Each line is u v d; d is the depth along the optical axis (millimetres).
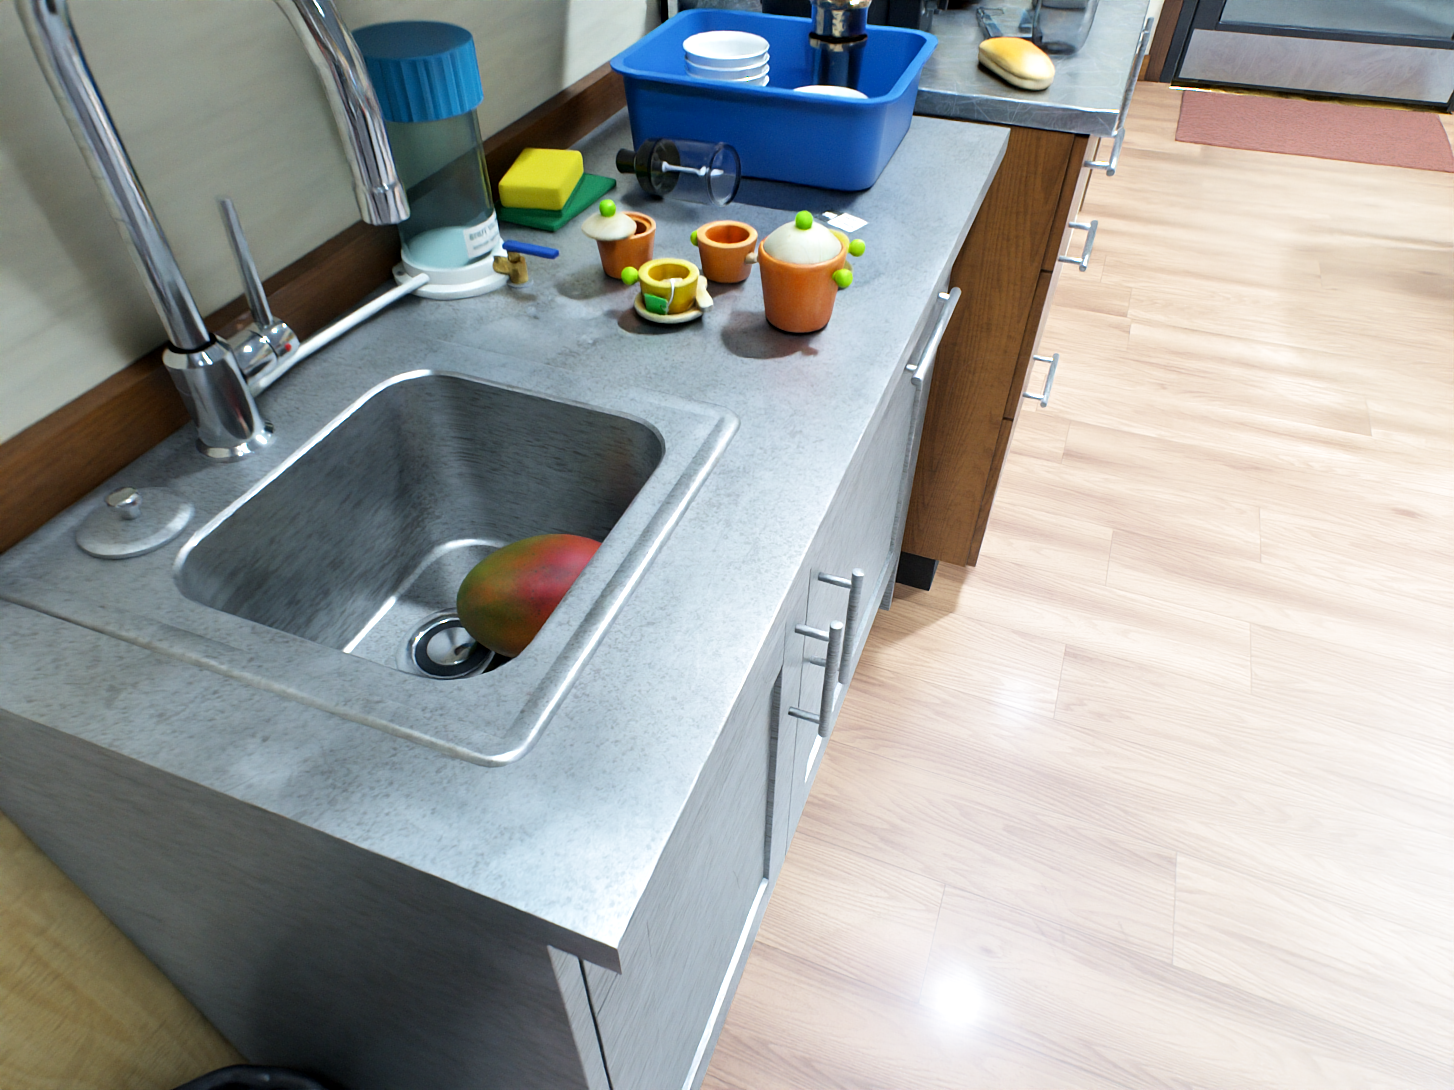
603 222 843
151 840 593
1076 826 1452
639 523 634
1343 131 3541
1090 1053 1220
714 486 667
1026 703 1621
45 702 527
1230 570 1862
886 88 1165
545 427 765
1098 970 1295
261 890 578
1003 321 1387
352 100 459
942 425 1542
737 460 689
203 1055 952
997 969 1294
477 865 457
